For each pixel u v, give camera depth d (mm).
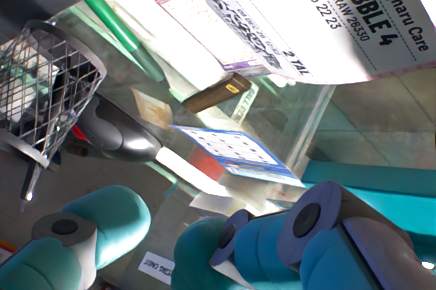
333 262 87
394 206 369
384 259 82
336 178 351
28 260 134
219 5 239
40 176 1791
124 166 1995
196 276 145
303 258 97
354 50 216
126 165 2001
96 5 297
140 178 2042
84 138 536
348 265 84
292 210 115
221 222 152
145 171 2055
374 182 325
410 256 86
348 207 99
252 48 266
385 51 210
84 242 148
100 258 158
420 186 299
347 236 91
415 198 301
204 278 144
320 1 198
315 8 202
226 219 155
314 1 199
